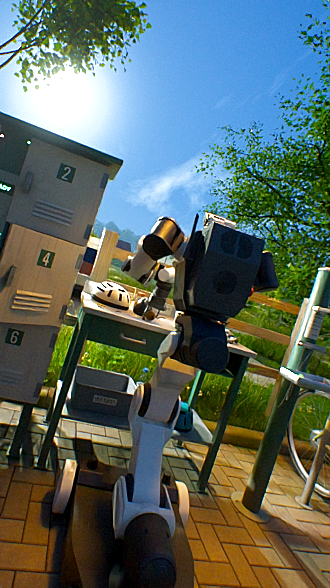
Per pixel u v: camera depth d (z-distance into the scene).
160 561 0.866
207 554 1.361
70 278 1.507
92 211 1.520
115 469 1.426
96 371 1.939
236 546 1.451
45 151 1.450
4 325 1.479
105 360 3.137
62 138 1.407
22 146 1.449
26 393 1.528
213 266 1.032
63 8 3.089
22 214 1.453
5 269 1.254
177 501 1.389
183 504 1.369
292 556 1.499
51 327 1.527
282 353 6.926
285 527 1.688
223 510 1.667
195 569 1.266
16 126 1.398
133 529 0.969
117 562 0.988
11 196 1.452
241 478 2.031
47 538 1.201
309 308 1.728
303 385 1.527
